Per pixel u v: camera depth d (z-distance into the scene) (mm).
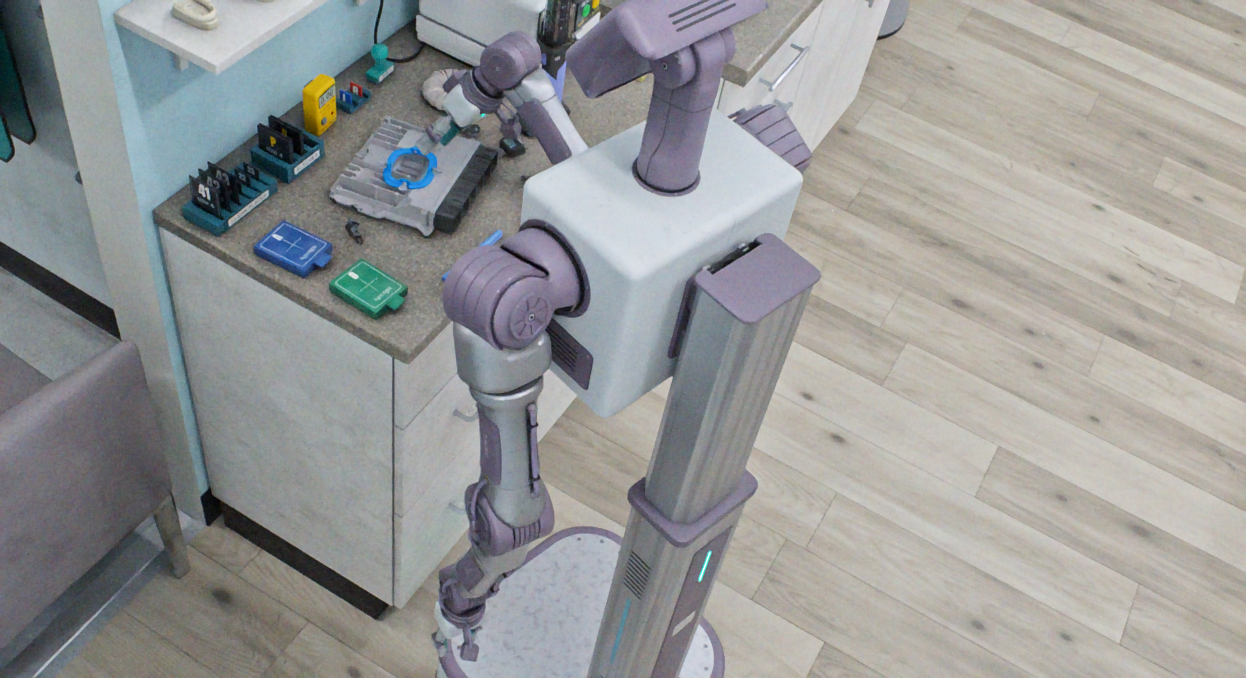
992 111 3968
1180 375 3300
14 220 2755
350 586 2444
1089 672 2655
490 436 1451
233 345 2057
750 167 1450
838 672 2566
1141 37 4412
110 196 1910
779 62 2669
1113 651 2699
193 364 2176
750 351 1387
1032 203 3688
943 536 2835
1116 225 3680
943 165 3745
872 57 4068
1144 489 3018
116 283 2084
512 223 2016
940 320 3300
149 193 1895
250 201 1928
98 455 1996
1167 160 3939
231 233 1908
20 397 2148
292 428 2140
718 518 1671
